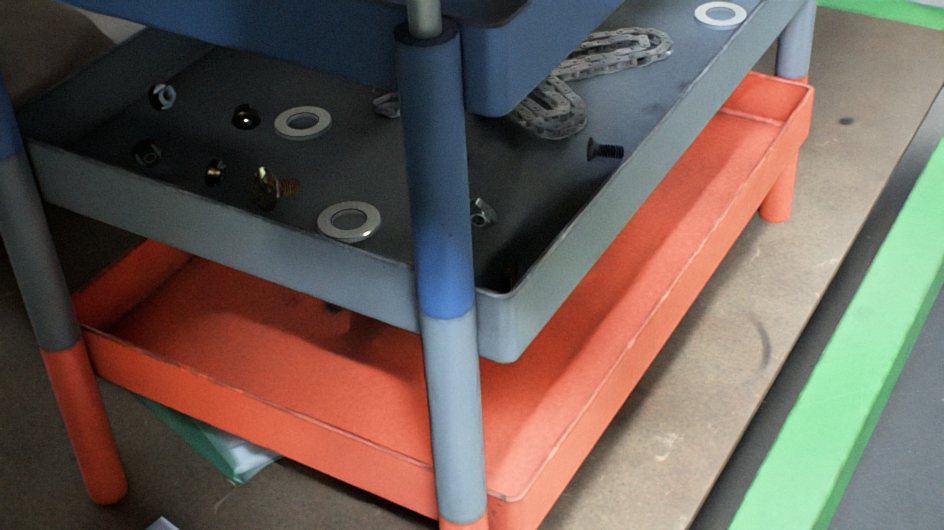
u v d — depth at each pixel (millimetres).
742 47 639
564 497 690
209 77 677
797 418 737
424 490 573
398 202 581
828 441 722
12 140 564
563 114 606
